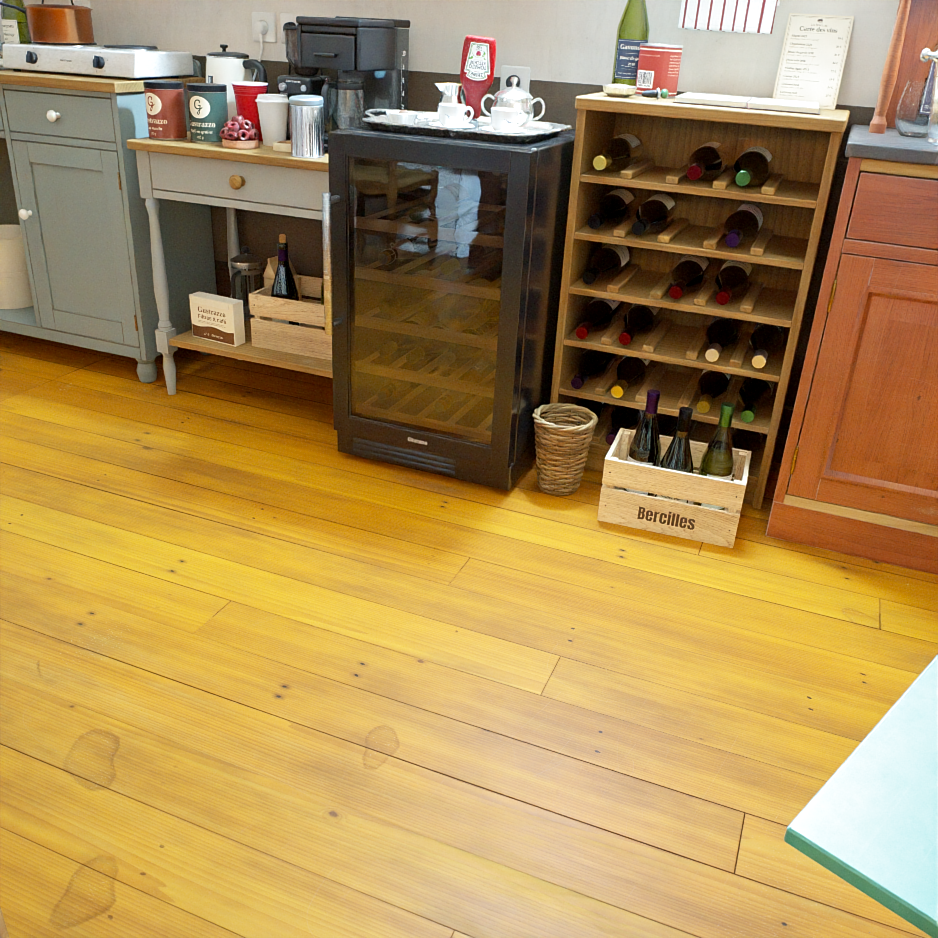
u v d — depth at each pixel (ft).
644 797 4.676
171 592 6.101
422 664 5.556
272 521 7.017
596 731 5.101
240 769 4.710
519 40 7.860
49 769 4.637
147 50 8.448
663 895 4.146
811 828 1.652
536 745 4.979
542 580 6.463
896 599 6.463
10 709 5.014
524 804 4.596
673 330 8.049
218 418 8.719
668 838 4.444
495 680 5.455
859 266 6.121
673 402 7.710
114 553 6.495
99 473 7.584
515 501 7.508
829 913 4.096
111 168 8.441
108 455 7.893
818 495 6.875
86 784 4.561
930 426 6.364
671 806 4.630
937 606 6.407
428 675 5.466
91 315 9.308
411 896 4.077
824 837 1.635
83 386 9.275
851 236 6.065
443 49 8.141
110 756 4.741
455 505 7.395
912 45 6.696
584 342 7.617
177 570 6.342
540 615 6.079
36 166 8.801
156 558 6.465
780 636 5.996
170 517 6.992
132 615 5.848
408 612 6.035
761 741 5.090
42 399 8.923
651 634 5.948
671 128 7.587
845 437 6.640
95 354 10.132
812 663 5.752
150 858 4.184
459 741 4.977
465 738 5.000
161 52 8.419
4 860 4.127
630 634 5.937
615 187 7.959
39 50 8.491
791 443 6.793
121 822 4.361
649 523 7.146
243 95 8.024
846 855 1.600
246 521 6.996
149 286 9.043
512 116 6.763
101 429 8.365
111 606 5.924
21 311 10.092
